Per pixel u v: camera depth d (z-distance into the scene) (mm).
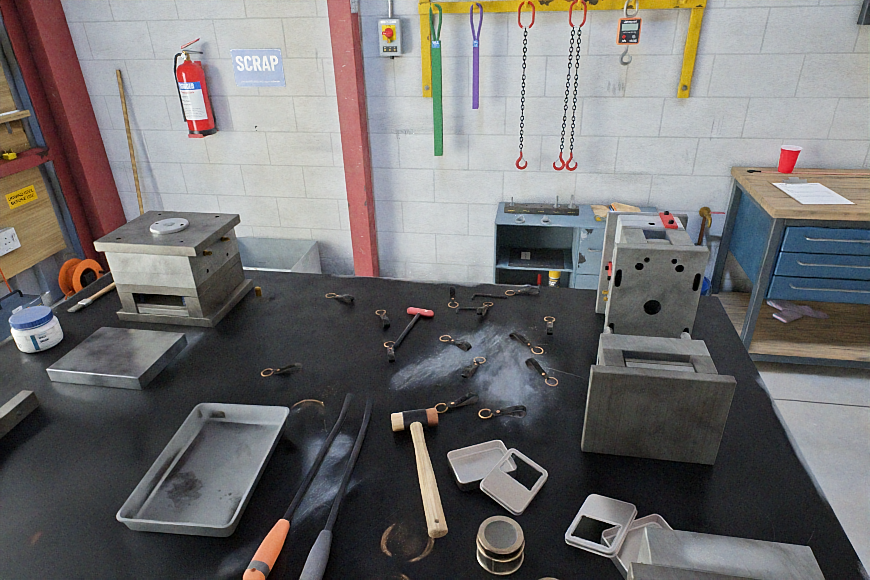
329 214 3507
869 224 2364
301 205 3512
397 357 1425
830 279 2487
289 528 979
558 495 1027
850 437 2389
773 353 2716
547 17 2793
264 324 1584
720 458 1096
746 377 1317
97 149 3506
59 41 3185
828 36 2627
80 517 1012
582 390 1291
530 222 2971
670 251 1250
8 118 3119
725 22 2672
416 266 3570
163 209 3701
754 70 2743
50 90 3318
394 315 1609
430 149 3204
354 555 929
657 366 1040
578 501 1014
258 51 3114
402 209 3406
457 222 3383
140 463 1125
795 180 2671
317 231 3577
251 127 3330
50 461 1136
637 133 2971
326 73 3108
